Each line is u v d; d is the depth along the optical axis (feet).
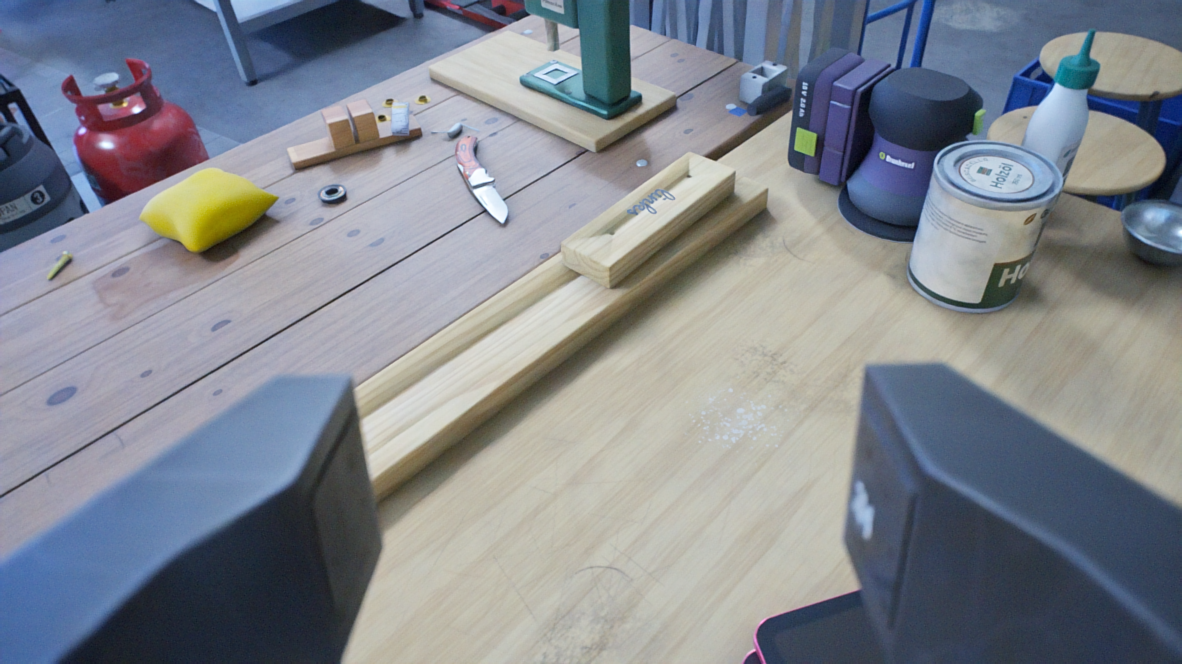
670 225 2.550
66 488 2.243
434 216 3.102
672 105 3.607
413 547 1.933
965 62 9.163
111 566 0.215
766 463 2.054
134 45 10.832
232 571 0.236
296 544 0.254
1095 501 0.226
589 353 2.377
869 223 2.714
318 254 2.966
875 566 0.290
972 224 2.222
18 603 0.204
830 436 2.105
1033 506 0.225
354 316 2.703
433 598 1.833
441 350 2.293
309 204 3.210
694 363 2.323
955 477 0.238
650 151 3.357
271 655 0.256
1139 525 0.216
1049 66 5.762
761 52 4.187
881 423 0.283
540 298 2.433
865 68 2.658
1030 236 2.234
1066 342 2.302
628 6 3.238
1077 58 2.378
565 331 2.321
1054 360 2.254
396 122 3.494
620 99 3.464
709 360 2.329
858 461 0.307
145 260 2.999
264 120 9.090
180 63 10.331
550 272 2.520
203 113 9.295
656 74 3.858
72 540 0.225
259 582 0.245
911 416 0.268
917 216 2.614
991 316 2.395
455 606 1.816
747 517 1.942
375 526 0.327
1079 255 2.575
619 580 1.840
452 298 2.743
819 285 2.539
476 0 9.462
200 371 2.552
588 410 2.216
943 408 0.271
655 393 2.248
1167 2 10.014
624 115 3.468
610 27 3.219
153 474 0.252
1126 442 2.039
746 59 4.276
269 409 0.285
